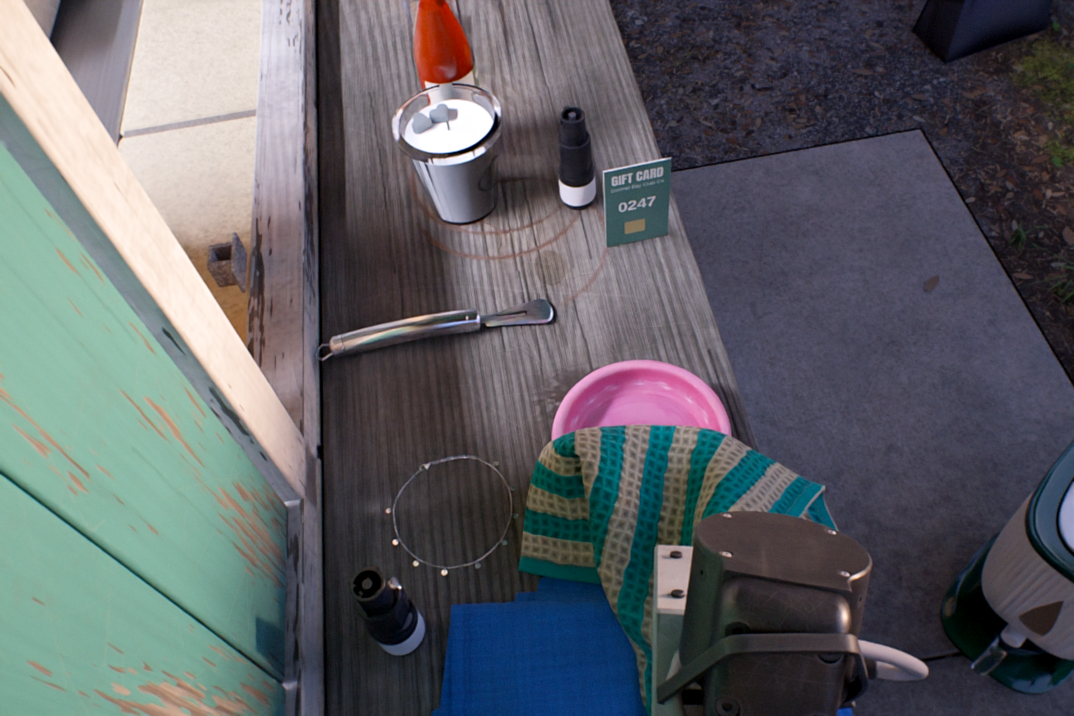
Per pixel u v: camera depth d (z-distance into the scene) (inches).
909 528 60.54
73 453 12.99
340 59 35.71
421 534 23.75
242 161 32.72
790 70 88.18
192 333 17.45
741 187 79.74
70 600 12.18
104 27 38.30
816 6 93.61
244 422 19.85
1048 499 43.73
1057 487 44.06
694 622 11.35
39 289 12.86
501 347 27.02
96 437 13.74
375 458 25.18
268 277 27.69
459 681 21.33
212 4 38.64
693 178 80.84
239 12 38.13
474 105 28.41
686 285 27.80
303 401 25.00
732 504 19.93
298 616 21.42
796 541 11.54
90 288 14.40
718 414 23.74
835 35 90.68
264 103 32.53
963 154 79.86
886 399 66.33
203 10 38.43
